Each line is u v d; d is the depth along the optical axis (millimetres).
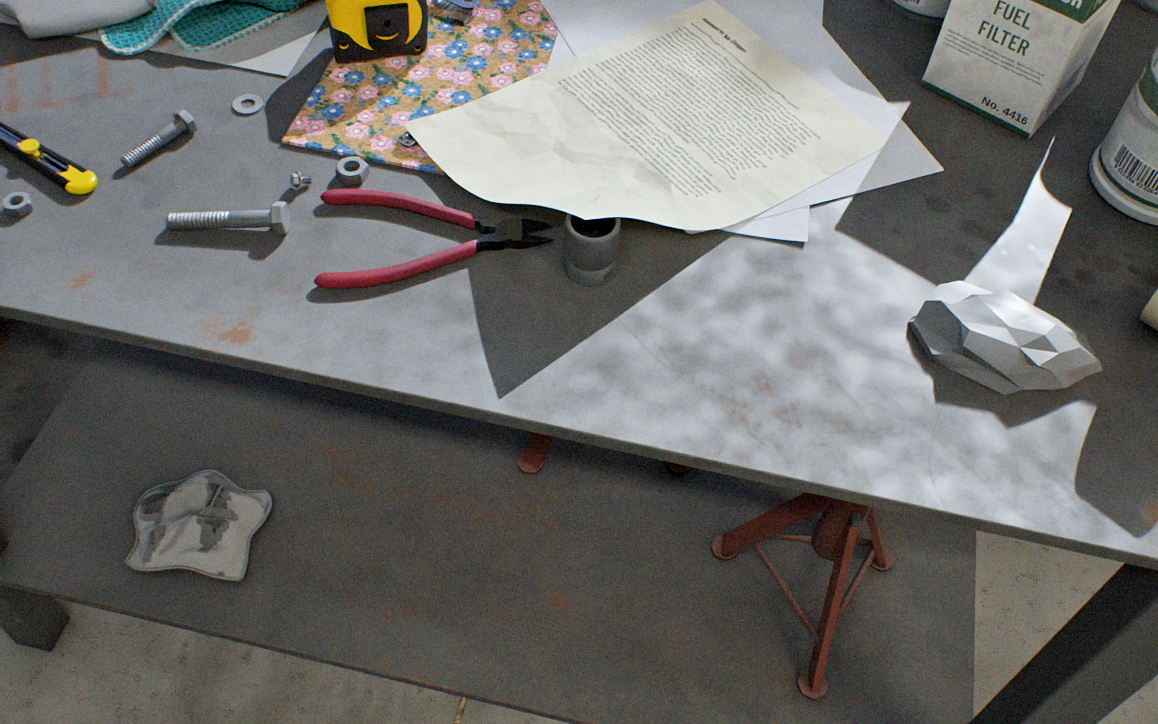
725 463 633
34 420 1602
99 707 1355
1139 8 939
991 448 650
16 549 1247
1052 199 785
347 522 1291
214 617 1211
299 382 1409
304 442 1355
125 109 789
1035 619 1498
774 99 829
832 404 663
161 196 738
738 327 696
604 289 709
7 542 1249
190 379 1403
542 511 1315
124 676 1380
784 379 673
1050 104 816
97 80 806
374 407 1392
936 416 662
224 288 692
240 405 1383
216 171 755
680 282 716
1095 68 883
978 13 785
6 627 1350
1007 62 793
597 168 770
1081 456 650
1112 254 755
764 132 806
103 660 1391
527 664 1198
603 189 753
